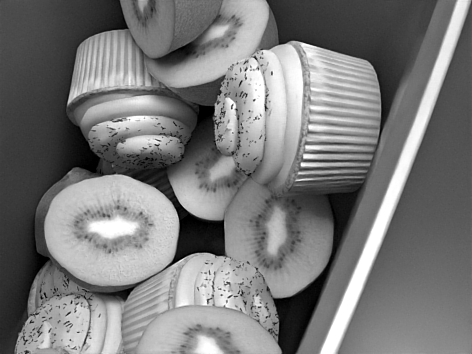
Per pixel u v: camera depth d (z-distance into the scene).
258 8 0.385
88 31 0.437
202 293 0.362
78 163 0.487
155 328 0.336
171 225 0.407
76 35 0.433
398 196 0.190
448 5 0.216
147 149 0.410
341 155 0.343
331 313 0.181
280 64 0.346
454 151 0.536
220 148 0.360
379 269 0.504
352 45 0.397
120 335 0.388
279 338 0.479
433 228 0.514
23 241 0.455
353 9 0.380
